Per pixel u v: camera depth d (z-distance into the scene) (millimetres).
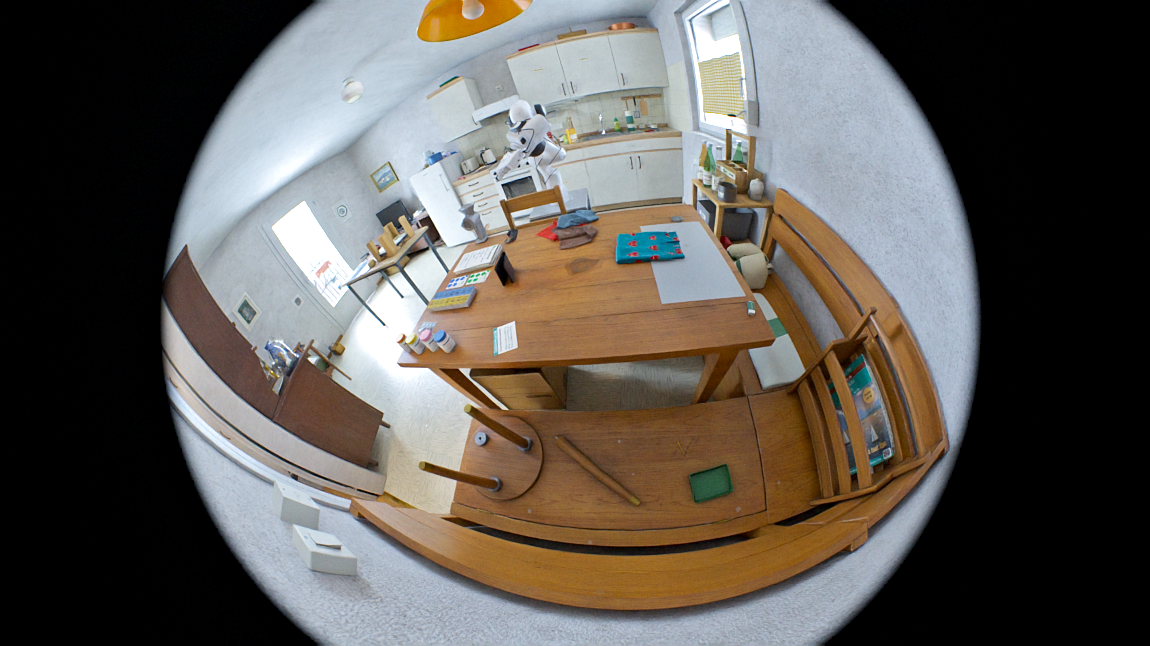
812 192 569
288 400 674
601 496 581
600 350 578
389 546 243
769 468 477
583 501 581
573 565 310
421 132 2344
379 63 757
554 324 671
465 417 1368
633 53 1416
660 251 765
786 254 874
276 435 496
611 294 696
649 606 153
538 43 1539
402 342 720
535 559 327
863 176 274
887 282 289
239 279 920
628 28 1196
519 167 2332
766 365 663
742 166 981
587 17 1164
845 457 269
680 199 2525
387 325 2369
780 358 667
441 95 1777
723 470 528
